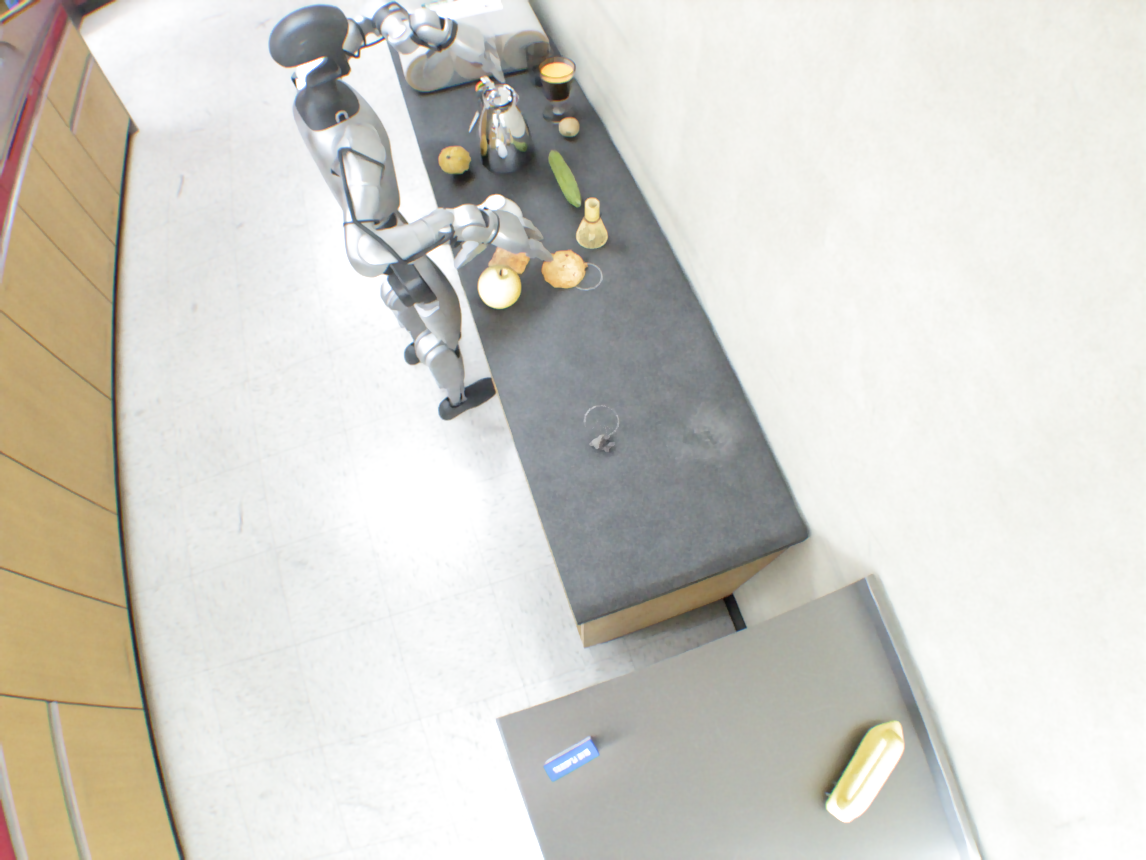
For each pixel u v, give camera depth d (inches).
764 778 34.33
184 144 103.86
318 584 74.85
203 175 100.34
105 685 59.64
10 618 48.17
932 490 29.52
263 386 84.67
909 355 28.28
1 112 60.53
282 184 98.32
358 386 84.28
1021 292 20.24
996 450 24.14
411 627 72.97
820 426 39.33
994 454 24.33
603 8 48.95
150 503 78.77
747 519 45.45
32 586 53.09
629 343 50.69
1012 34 15.95
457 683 70.62
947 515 28.79
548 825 33.70
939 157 21.84
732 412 48.43
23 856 36.60
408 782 66.55
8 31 70.30
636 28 44.43
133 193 100.02
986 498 25.56
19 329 60.96
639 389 49.24
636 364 50.01
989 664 27.82
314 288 90.27
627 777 34.63
